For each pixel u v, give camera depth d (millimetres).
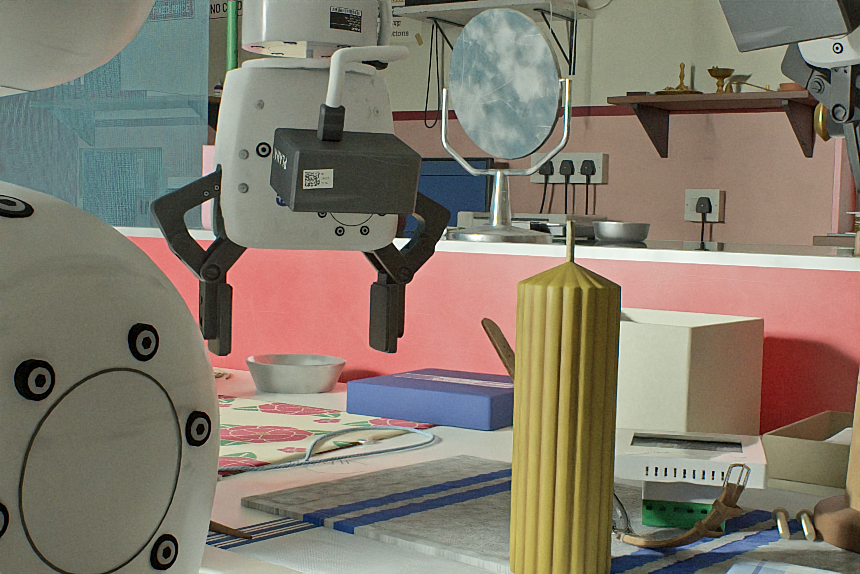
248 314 1402
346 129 698
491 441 987
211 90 4495
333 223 701
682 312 1055
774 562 610
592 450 587
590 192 3665
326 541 672
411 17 3717
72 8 214
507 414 1053
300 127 688
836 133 1115
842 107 684
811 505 791
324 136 637
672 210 3524
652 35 3541
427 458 911
